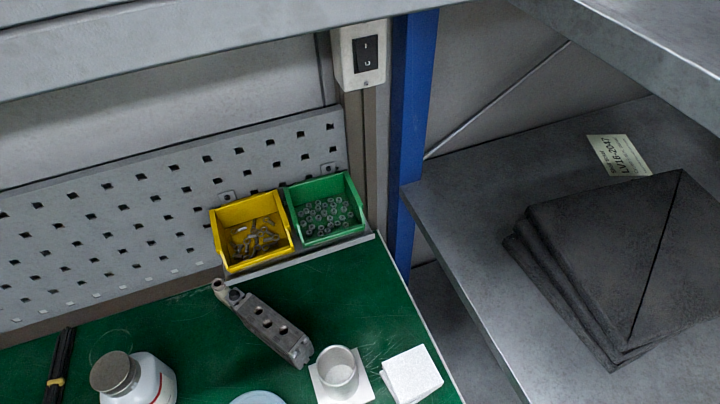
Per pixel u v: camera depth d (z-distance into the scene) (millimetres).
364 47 363
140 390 420
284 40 425
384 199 699
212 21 87
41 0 72
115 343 533
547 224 471
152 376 435
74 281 507
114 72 87
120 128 428
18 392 490
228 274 477
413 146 551
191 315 559
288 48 433
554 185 594
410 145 547
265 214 532
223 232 508
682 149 638
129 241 492
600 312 396
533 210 487
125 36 82
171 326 548
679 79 165
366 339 526
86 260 488
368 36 358
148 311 565
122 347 529
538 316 454
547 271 462
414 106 497
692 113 164
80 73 84
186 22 85
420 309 846
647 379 400
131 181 429
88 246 473
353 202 513
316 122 464
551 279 457
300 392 483
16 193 391
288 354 464
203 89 432
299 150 486
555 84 639
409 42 426
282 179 511
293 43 431
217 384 493
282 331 490
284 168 498
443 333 807
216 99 446
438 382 455
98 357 520
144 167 423
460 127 606
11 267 452
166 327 547
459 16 481
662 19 186
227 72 428
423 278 897
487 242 529
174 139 463
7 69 78
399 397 446
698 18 186
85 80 86
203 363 511
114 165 413
